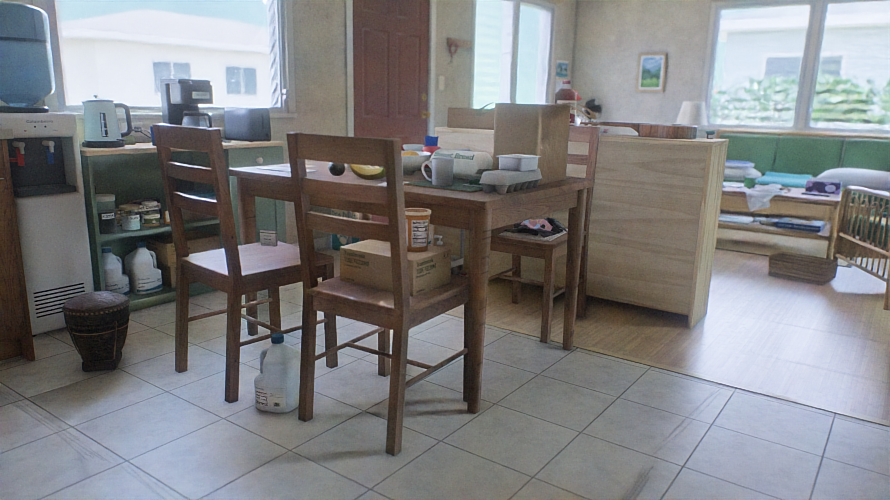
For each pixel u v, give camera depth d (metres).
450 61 5.517
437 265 2.101
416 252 2.096
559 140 2.565
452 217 2.157
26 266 2.758
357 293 2.041
